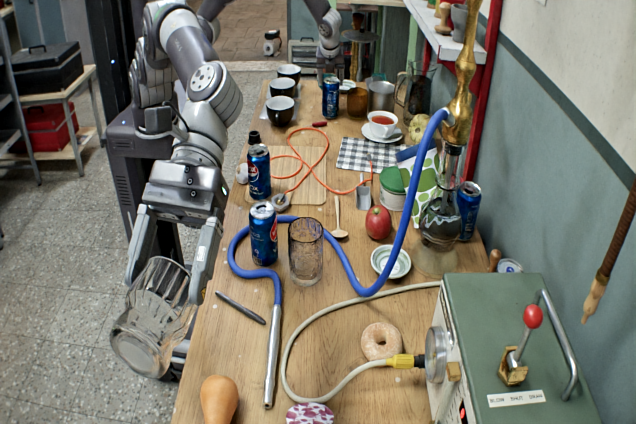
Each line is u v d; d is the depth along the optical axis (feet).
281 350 2.684
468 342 1.890
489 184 3.533
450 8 3.503
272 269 3.215
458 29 3.428
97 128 9.751
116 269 6.956
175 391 5.362
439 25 3.625
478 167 3.806
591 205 2.026
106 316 6.192
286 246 3.408
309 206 3.800
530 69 2.725
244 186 3.998
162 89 3.248
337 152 4.498
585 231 2.080
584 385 1.687
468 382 1.750
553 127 2.436
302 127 4.889
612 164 1.836
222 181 1.645
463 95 2.633
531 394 1.673
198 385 2.459
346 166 4.286
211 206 1.563
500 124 3.287
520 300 2.078
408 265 3.184
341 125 4.953
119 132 3.490
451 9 3.394
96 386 5.277
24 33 11.266
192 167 1.622
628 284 1.689
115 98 3.724
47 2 10.859
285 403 2.408
